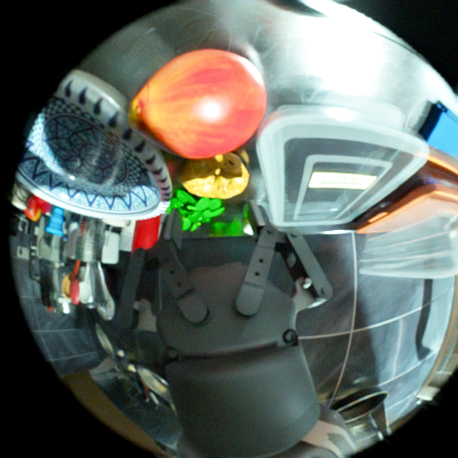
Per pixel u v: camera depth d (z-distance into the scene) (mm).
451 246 182
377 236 296
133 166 119
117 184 145
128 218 194
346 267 302
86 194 134
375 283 273
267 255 85
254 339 58
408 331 193
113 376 235
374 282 274
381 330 231
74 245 222
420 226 212
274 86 69
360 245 305
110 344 287
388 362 183
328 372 237
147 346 362
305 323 294
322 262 319
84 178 103
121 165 111
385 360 190
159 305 386
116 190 159
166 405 238
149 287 80
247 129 60
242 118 51
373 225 214
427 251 232
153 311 67
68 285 143
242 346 55
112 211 183
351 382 201
